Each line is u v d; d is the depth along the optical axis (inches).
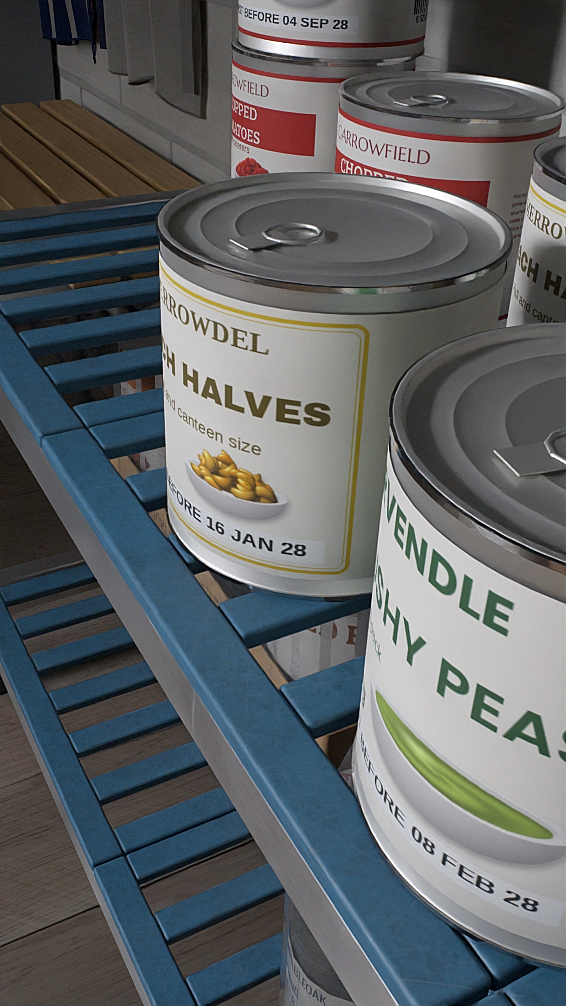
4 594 42.05
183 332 16.34
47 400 23.73
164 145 63.36
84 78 73.85
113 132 66.64
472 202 18.25
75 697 37.19
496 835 11.28
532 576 9.40
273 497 16.78
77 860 38.48
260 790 14.64
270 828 14.78
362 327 14.93
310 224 16.97
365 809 13.78
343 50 29.40
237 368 15.76
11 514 57.85
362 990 13.06
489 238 17.06
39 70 77.86
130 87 66.12
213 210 17.72
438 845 12.07
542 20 32.56
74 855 38.66
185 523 18.58
